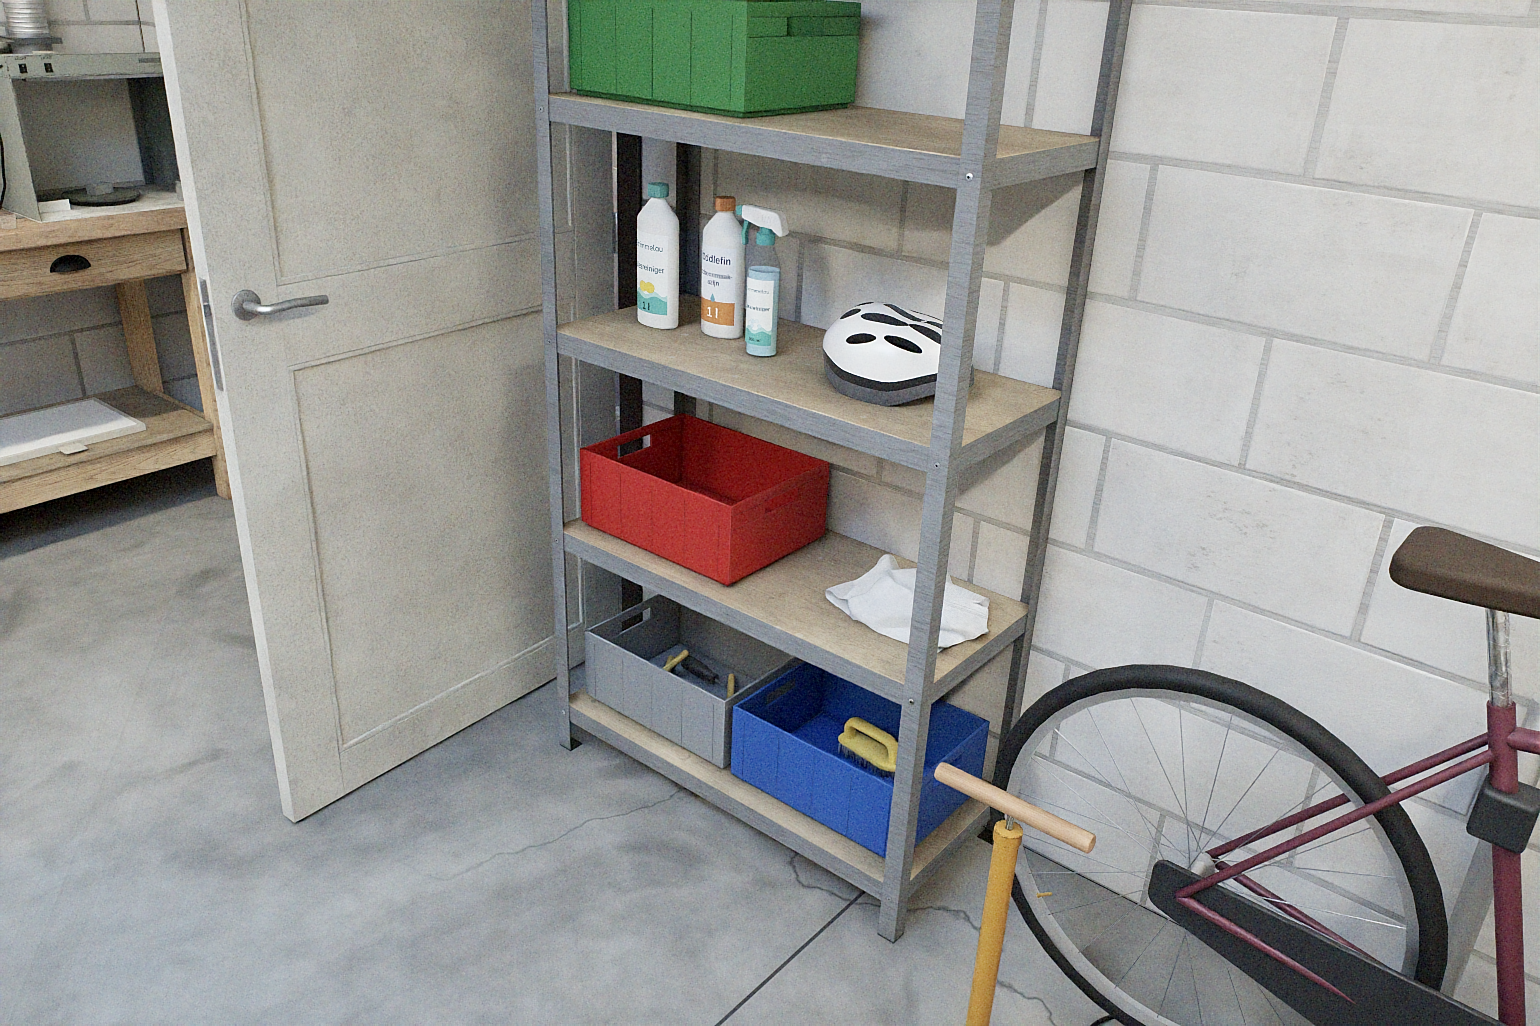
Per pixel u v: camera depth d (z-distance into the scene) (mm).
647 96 1985
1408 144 1616
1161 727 2135
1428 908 1531
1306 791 1997
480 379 2446
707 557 2238
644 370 2125
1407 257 1658
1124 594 2101
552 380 2292
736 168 2359
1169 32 1766
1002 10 1510
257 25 1871
